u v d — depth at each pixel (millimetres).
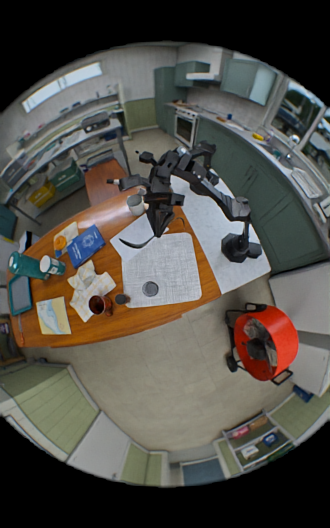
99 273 571
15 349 805
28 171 731
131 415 850
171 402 942
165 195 272
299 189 555
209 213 817
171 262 581
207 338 1158
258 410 752
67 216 1516
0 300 857
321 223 477
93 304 491
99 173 1093
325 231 471
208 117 871
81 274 549
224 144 1040
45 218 1537
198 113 921
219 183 896
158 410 898
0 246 658
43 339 467
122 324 517
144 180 243
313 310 611
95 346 1119
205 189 320
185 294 548
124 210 652
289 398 650
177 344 1147
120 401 923
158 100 1283
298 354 791
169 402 942
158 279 563
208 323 1197
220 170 1406
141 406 914
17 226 1558
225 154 1136
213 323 1195
